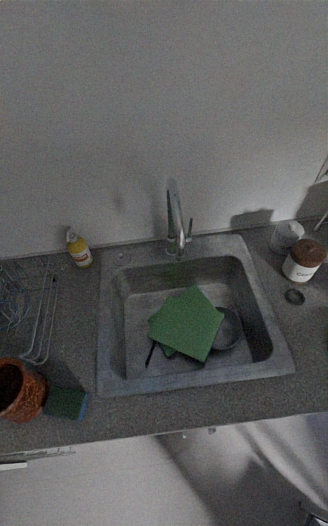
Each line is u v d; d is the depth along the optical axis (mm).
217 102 625
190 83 586
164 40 520
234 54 552
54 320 813
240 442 1319
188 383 670
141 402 655
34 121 615
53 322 809
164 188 811
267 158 764
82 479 1278
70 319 810
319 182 859
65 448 1360
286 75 594
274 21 515
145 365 868
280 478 1224
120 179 768
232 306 978
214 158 746
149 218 907
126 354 900
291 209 947
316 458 1258
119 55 532
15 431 638
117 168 738
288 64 577
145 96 598
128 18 489
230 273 976
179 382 674
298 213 968
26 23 479
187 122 655
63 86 565
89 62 536
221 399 646
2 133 629
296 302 780
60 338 775
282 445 1298
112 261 934
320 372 665
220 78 585
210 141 703
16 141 648
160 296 1028
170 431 614
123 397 666
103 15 482
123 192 807
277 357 693
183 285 1030
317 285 816
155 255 936
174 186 598
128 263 923
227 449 1306
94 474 1286
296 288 815
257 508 1169
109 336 766
